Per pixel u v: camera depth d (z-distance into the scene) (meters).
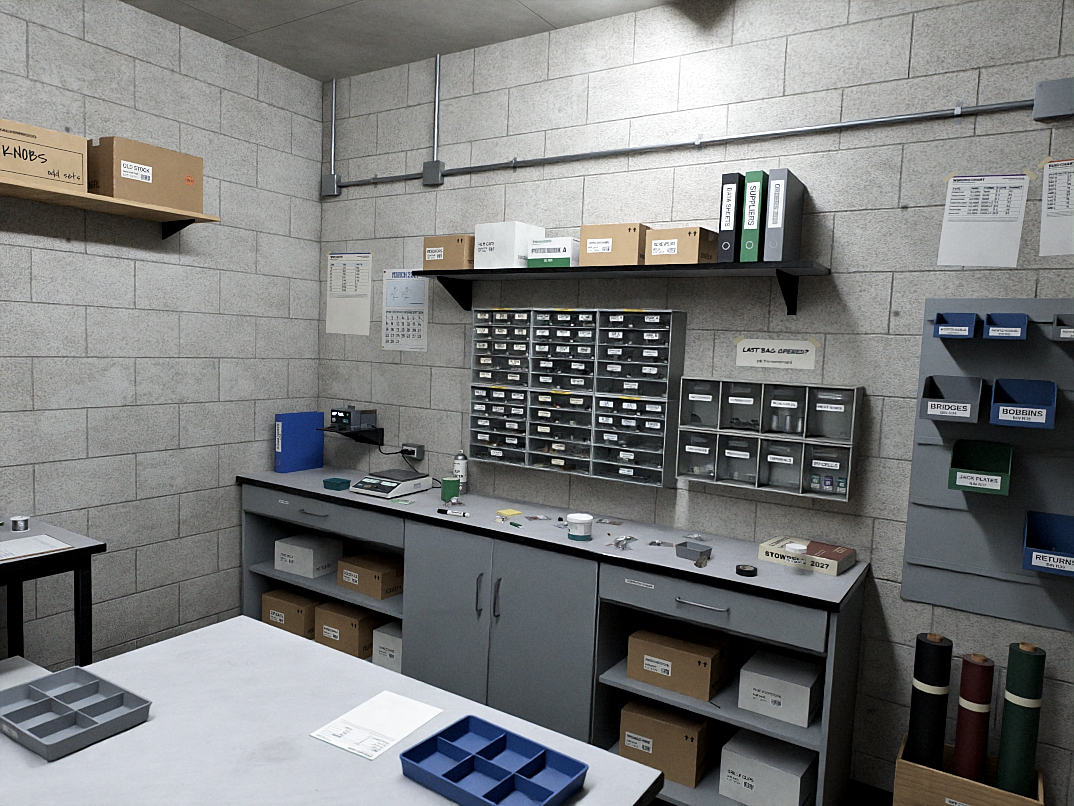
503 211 3.316
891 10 2.435
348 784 1.201
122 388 3.155
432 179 3.477
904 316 2.456
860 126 2.502
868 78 2.482
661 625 2.725
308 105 3.839
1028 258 2.263
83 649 2.518
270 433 3.803
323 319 3.990
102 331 3.068
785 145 2.639
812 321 2.616
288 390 3.876
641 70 2.924
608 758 1.307
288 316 3.839
